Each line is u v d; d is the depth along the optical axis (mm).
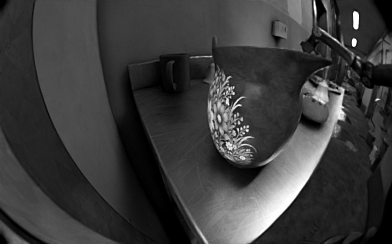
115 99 399
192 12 372
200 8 374
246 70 84
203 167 149
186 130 212
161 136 200
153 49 384
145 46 368
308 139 174
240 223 90
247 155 111
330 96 382
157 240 294
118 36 314
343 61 3077
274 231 636
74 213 55
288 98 79
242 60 81
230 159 131
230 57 87
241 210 101
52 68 68
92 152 140
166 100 316
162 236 437
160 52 399
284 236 575
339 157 1042
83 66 159
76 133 107
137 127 482
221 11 409
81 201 72
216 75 115
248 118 93
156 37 369
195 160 159
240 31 487
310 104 205
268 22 526
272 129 89
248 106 90
